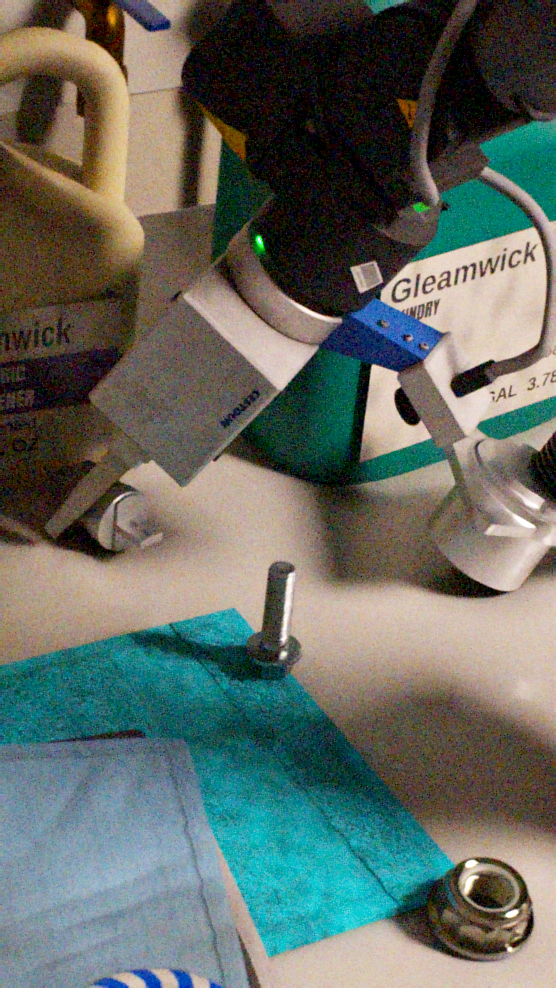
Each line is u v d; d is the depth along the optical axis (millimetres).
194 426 1023
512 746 1034
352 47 941
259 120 999
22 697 1023
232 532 1143
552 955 934
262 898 938
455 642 1089
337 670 1065
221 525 1147
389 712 1045
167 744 1003
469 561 1102
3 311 1102
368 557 1136
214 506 1159
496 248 1154
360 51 939
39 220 1088
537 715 1052
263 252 1022
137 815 965
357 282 1006
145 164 1501
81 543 1125
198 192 1532
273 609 1031
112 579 1105
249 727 1021
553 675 1076
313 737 1019
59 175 1136
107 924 915
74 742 998
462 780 1013
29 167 1127
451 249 1136
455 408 1022
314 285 1007
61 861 940
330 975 915
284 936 923
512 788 1012
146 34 1448
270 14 981
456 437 1026
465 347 1176
